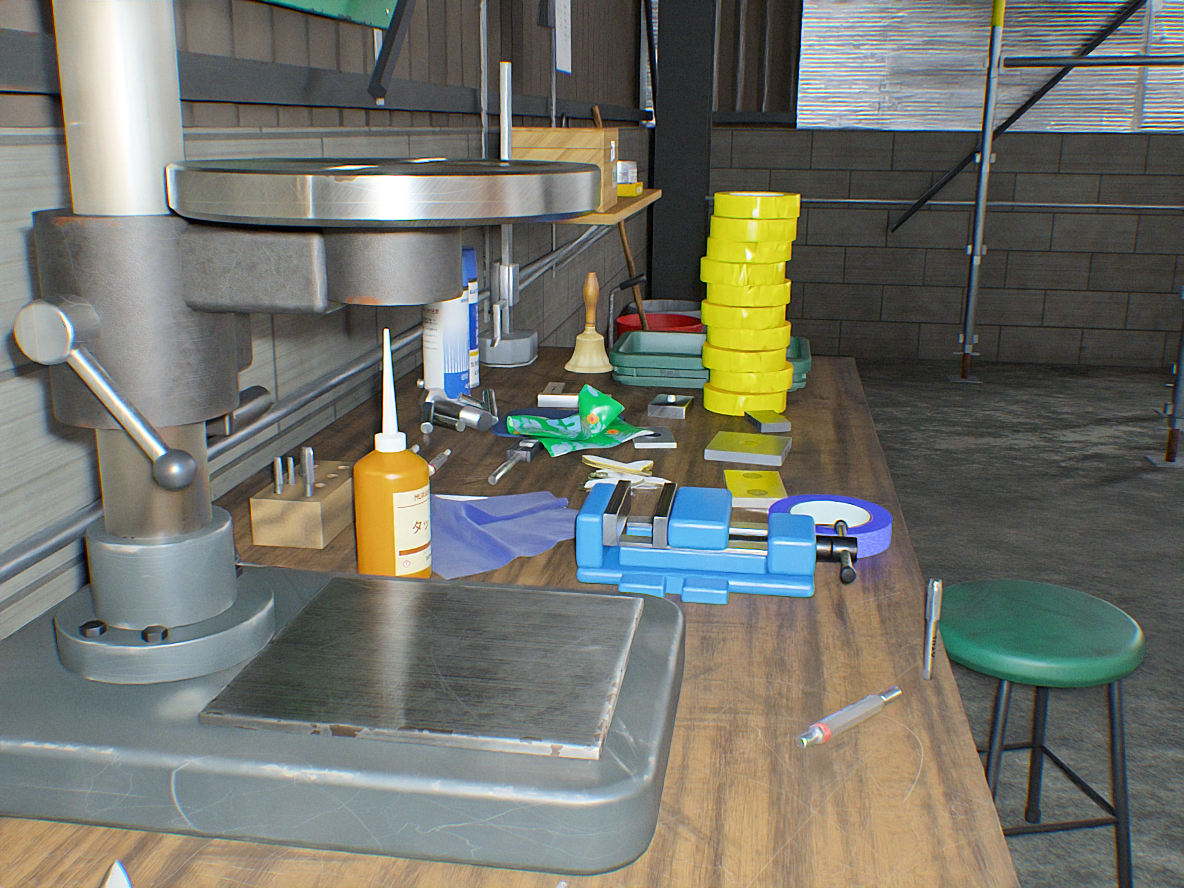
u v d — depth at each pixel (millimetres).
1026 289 6154
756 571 1021
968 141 6014
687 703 824
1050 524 3700
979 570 3308
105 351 691
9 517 1031
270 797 645
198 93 1358
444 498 1267
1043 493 4014
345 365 1800
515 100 2978
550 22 3009
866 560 1100
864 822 685
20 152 1021
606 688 715
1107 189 5971
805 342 1919
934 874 638
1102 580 3244
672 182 5924
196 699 714
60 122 1224
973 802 707
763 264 1601
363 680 722
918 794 715
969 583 1963
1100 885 1934
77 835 665
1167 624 2959
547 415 1619
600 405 1506
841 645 919
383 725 668
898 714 812
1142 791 2210
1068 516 3778
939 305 6242
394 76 2332
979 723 2456
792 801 706
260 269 688
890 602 1004
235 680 720
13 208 1016
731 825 681
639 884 627
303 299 689
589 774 636
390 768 640
